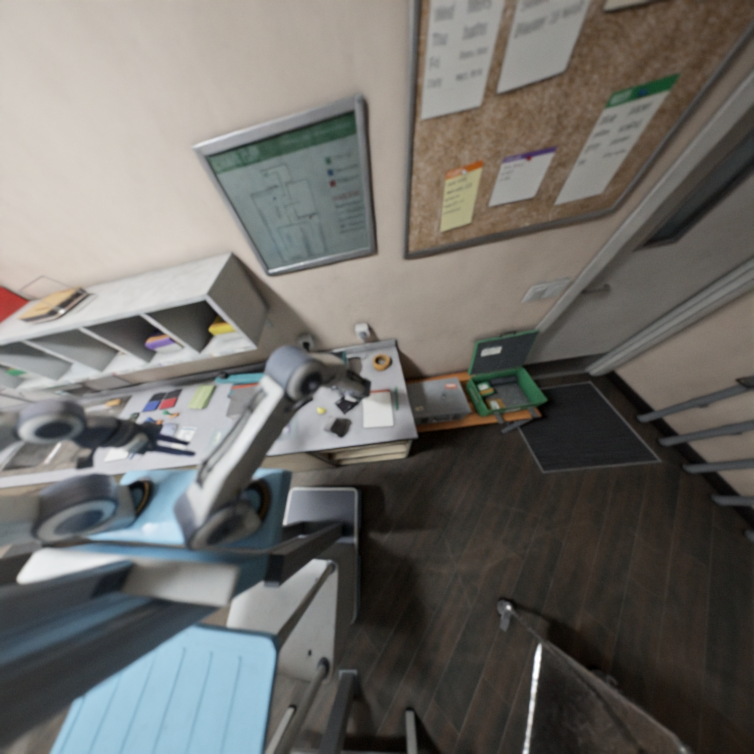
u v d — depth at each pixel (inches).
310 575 34.85
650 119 19.60
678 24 15.52
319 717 40.74
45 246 25.01
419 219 25.28
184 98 16.85
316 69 16.19
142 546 18.22
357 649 44.77
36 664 8.59
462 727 37.37
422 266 31.03
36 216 22.53
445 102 17.74
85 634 10.22
